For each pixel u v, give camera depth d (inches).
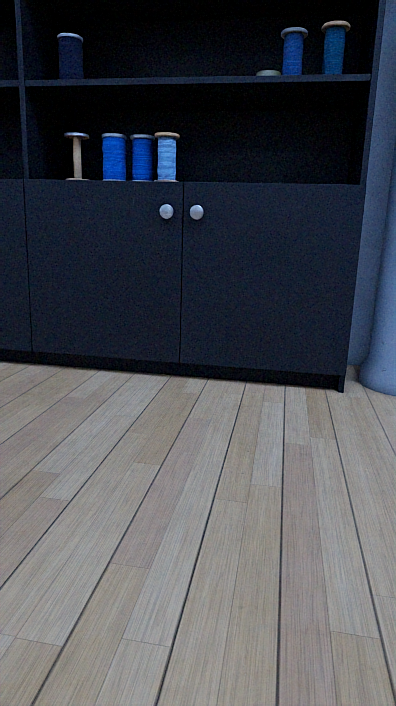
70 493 36.63
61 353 66.24
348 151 67.42
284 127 68.13
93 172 74.26
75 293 63.84
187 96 61.92
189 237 59.54
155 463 41.68
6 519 33.19
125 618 25.17
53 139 67.71
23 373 65.19
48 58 64.77
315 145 67.98
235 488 38.09
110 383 62.25
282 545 31.39
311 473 40.83
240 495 37.11
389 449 45.84
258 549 30.92
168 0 61.36
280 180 69.85
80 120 72.80
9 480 38.19
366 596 27.23
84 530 32.27
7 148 75.73
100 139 72.93
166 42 68.25
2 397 56.09
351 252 56.66
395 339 60.49
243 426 50.07
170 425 49.73
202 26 66.98
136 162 63.12
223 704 20.79
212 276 60.16
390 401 58.93
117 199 60.00
